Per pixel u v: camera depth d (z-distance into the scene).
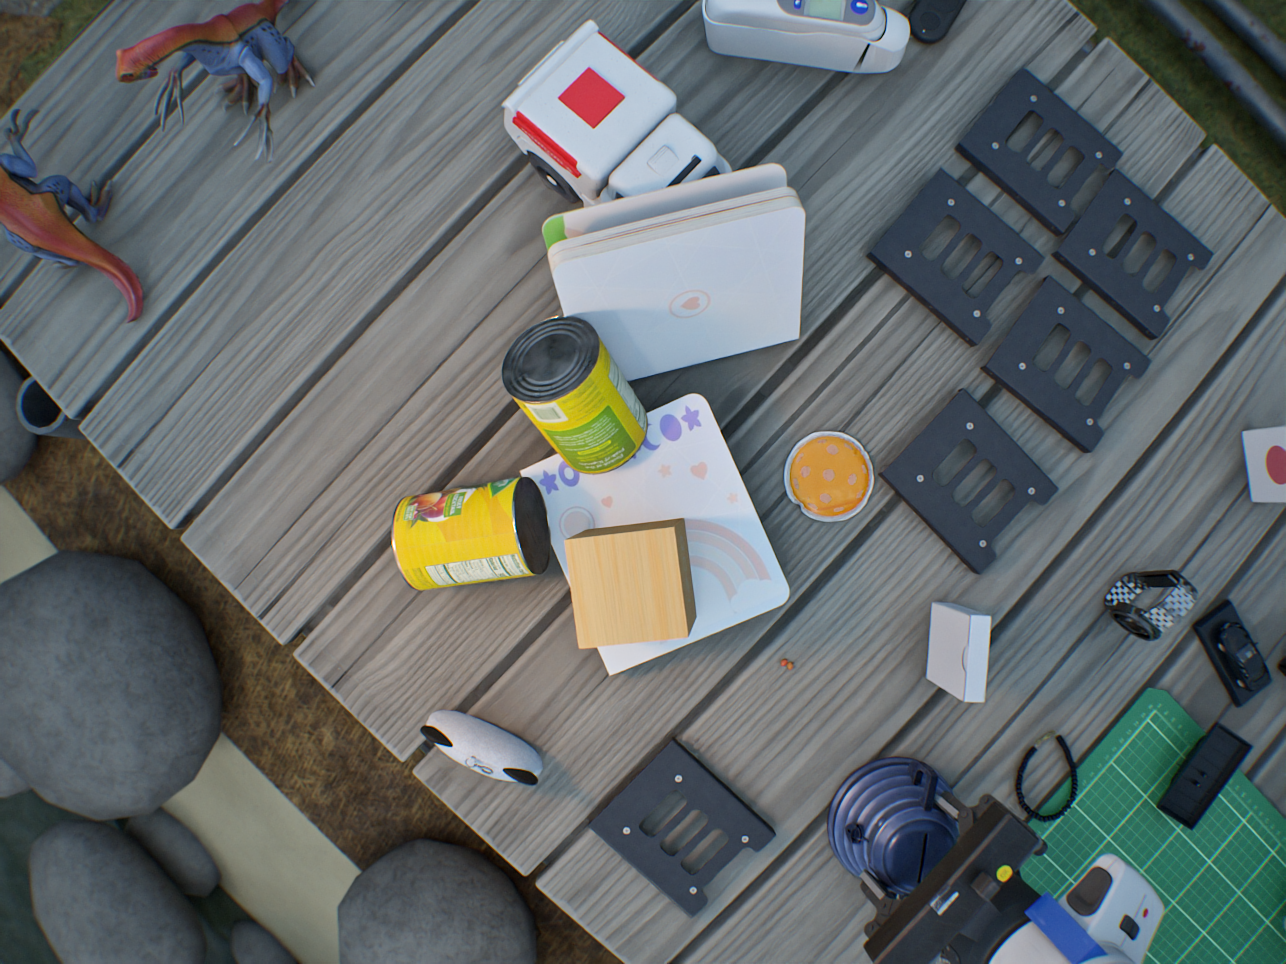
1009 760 0.753
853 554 0.761
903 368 0.760
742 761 0.753
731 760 0.753
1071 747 0.753
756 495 0.758
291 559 0.757
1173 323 0.762
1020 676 0.755
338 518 0.758
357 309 0.762
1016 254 0.746
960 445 0.760
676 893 0.733
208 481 0.759
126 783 1.191
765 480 0.758
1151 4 1.258
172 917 1.413
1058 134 0.765
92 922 1.370
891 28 0.705
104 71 0.769
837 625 0.756
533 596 0.757
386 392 0.761
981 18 0.769
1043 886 0.745
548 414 0.640
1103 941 0.485
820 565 0.756
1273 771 0.751
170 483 0.758
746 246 0.637
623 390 0.670
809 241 0.764
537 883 0.752
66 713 1.166
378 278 0.763
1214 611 0.749
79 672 1.177
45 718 1.165
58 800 1.201
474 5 0.788
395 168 0.765
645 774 0.736
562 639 0.755
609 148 0.641
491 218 0.764
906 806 0.684
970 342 0.752
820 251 0.764
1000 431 0.743
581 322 0.652
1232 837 0.746
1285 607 0.755
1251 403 0.760
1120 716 0.766
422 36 0.768
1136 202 0.748
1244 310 0.762
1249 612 0.755
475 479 0.759
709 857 0.751
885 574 0.757
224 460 0.759
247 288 0.763
